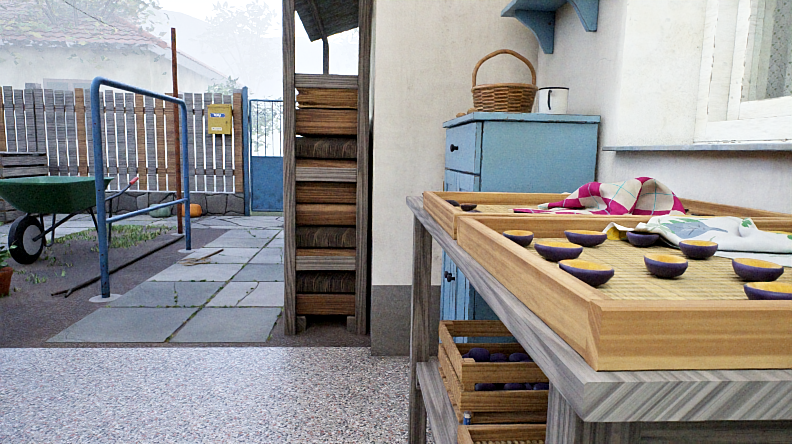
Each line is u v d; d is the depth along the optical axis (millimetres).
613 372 285
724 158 987
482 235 542
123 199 6445
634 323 282
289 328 2392
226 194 6518
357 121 2288
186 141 4166
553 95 1528
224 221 6060
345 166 2376
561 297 334
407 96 2040
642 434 339
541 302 369
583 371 285
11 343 2224
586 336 298
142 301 2859
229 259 3987
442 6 2002
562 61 1798
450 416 1083
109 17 12649
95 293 3001
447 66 2034
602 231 676
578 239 601
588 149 1495
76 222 5706
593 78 1554
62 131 6292
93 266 3668
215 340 2303
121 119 6317
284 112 2260
